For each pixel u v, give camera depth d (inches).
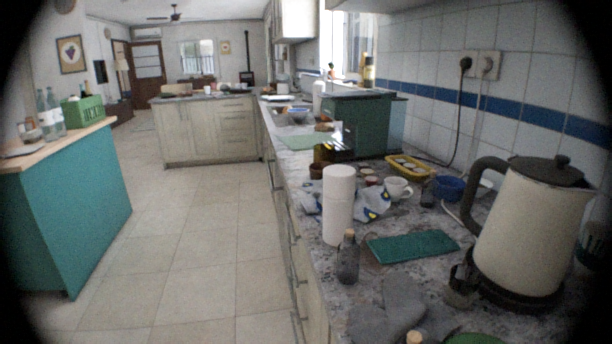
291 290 41.71
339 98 37.25
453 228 24.38
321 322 27.70
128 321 54.22
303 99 102.48
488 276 16.77
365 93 39.52
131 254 75.28
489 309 15.91
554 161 15.37
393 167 37.38
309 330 36.95
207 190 114.03
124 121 261.36
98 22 235.21
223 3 234.24
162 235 84.26
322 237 23.67
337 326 15.57
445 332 14.49
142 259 73.41
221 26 333.32
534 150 25.47
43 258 52.16
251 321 55.56
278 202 65.31
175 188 116.34
